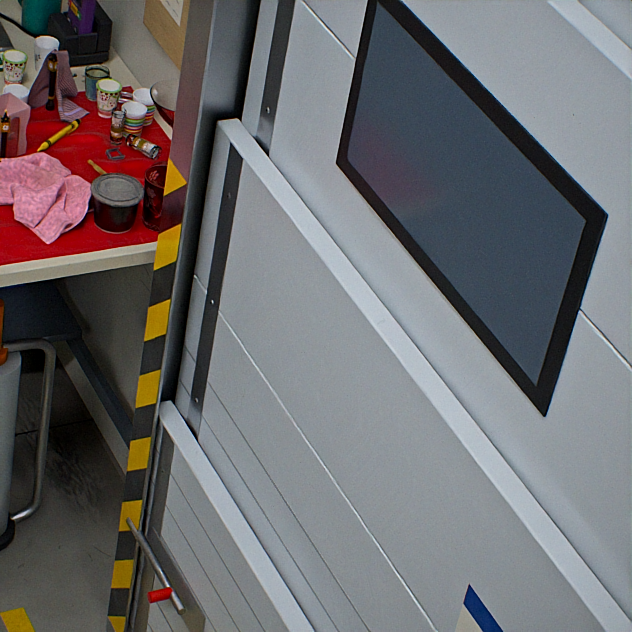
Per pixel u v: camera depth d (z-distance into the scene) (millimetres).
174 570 3430
